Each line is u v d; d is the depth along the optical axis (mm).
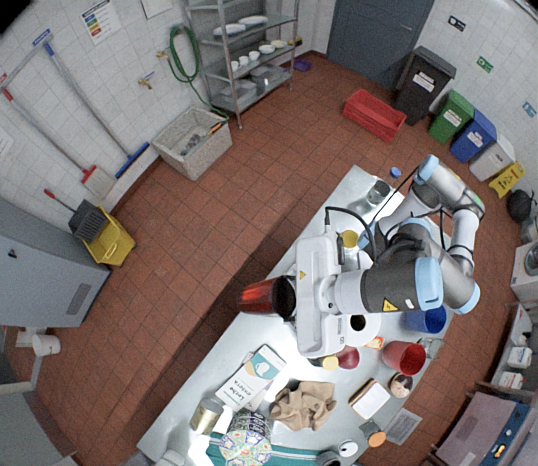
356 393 623
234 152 1870
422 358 549
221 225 1701
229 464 540
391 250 273
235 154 1864
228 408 605
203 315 1537
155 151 1697
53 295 969
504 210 1855
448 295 271
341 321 325
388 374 638
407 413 1347
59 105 630
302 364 648
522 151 1322
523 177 1536
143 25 680
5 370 1087
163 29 823
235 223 1706
